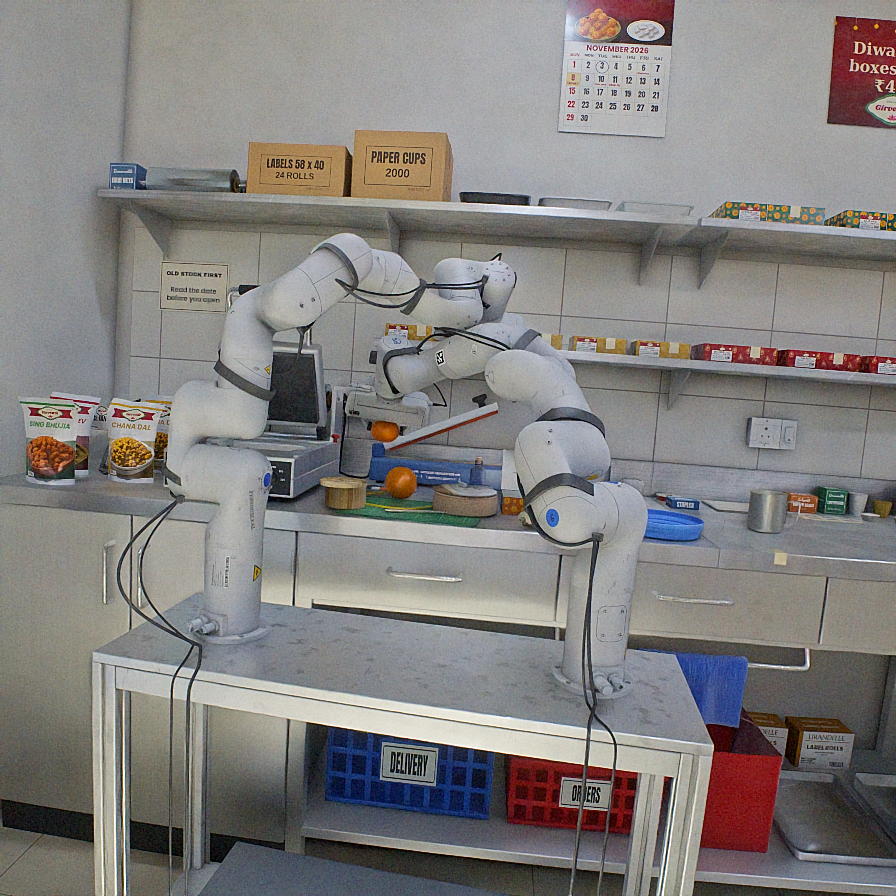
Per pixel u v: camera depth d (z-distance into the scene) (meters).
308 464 1.598
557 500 0.961
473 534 1.382
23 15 1.548
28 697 1.526
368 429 1.673
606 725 0.910
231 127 2.000
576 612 1.024
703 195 1.906
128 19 1.981
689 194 1.909
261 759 1.490
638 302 1.943
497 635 1.230
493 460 2.005
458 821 1.561
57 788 1.542
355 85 1.959
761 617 1.368
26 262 1.656
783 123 1.868
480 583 1.411
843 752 1.871
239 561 1.105
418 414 1.617
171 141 2.019
